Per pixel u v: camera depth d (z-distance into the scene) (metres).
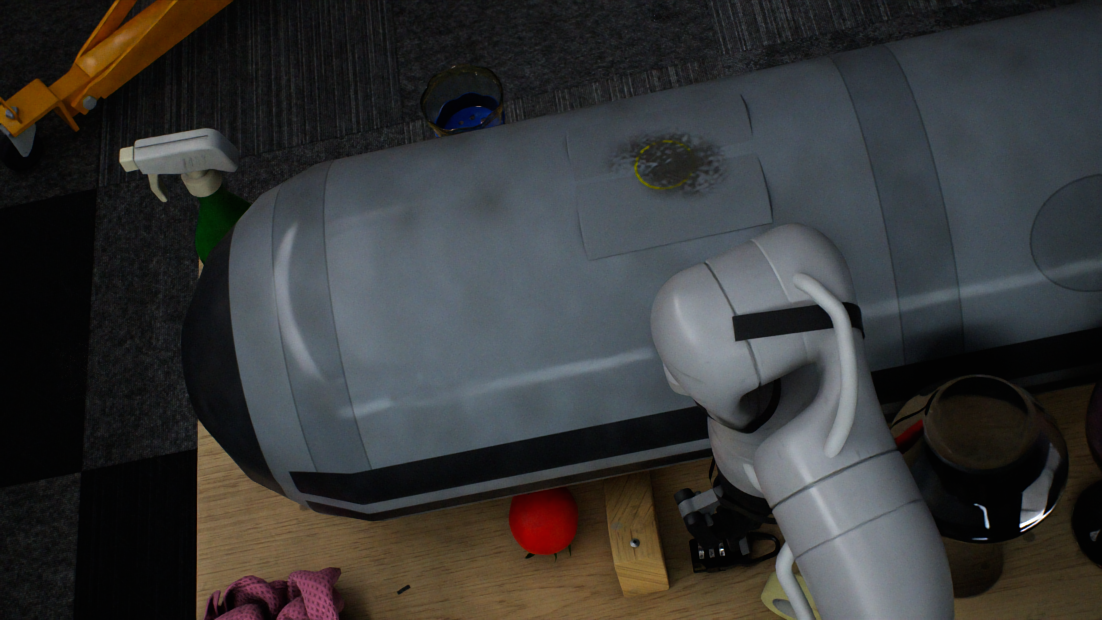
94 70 2.379
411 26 2.434
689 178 1.108
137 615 1.956
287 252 1.140
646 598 1.265
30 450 2.121
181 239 2.279
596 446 1.140
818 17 2.299
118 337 2.201
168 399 2.128
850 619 0.706
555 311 1.099
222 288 1.168
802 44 2.276
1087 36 1.121
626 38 2.342
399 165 1.178
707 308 0.736
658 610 1.258
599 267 1.098
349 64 2.413
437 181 1.151
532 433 1.132
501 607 1.283
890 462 0.720
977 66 1.122
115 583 1.986
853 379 0.712
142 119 2.426
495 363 1.107
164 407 2.122
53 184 2.384
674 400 1.121
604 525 1.307
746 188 1.094
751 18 2.320
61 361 2.195
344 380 1.113
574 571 1.289
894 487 0.714
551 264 1.102
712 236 1.093
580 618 1.266
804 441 0.719
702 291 0.741
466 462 1.144
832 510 0.710
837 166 1.095
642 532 1.221
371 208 1.144
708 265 0.760
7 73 2.536
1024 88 1.099
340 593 1.315
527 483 1.171
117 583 1.986
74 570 2.007
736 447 0.851
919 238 1.080
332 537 1.346
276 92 2.408
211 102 2.420
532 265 1.103
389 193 1.152
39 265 2.300
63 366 2.190
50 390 2.171
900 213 1.081
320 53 2.437
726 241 1.091
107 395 2.149
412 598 1.301
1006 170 1.078
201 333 1.175
